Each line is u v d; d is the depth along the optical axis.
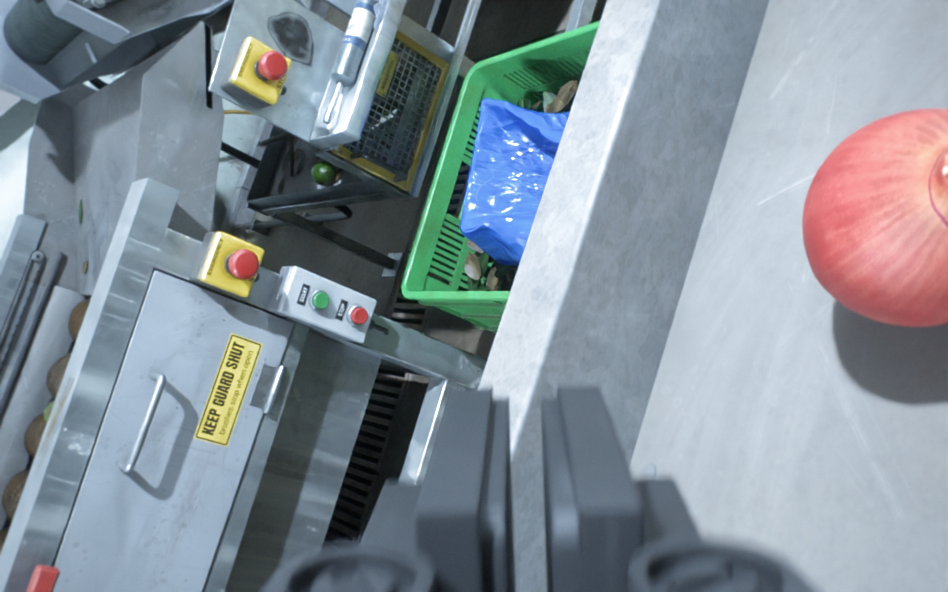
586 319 0.363
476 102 1.446
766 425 0.341
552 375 0.353
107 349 1.093
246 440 1.204
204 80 1.221
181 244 1.148
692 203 0.397
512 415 0.350
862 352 0.321
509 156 1.261
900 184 0.252
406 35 1.398
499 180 1.245
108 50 1.322
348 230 2.266
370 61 1.225
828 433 0.320
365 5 1.293
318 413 1.339
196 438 1.160
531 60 1.352
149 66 1.417
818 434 0.323
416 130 1.395
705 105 0.398
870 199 0.258
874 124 0.275
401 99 1.500
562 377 0.357
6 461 1.759
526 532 0.351
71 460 1.069
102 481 1.088
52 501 1.057
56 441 1.058
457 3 2.249
